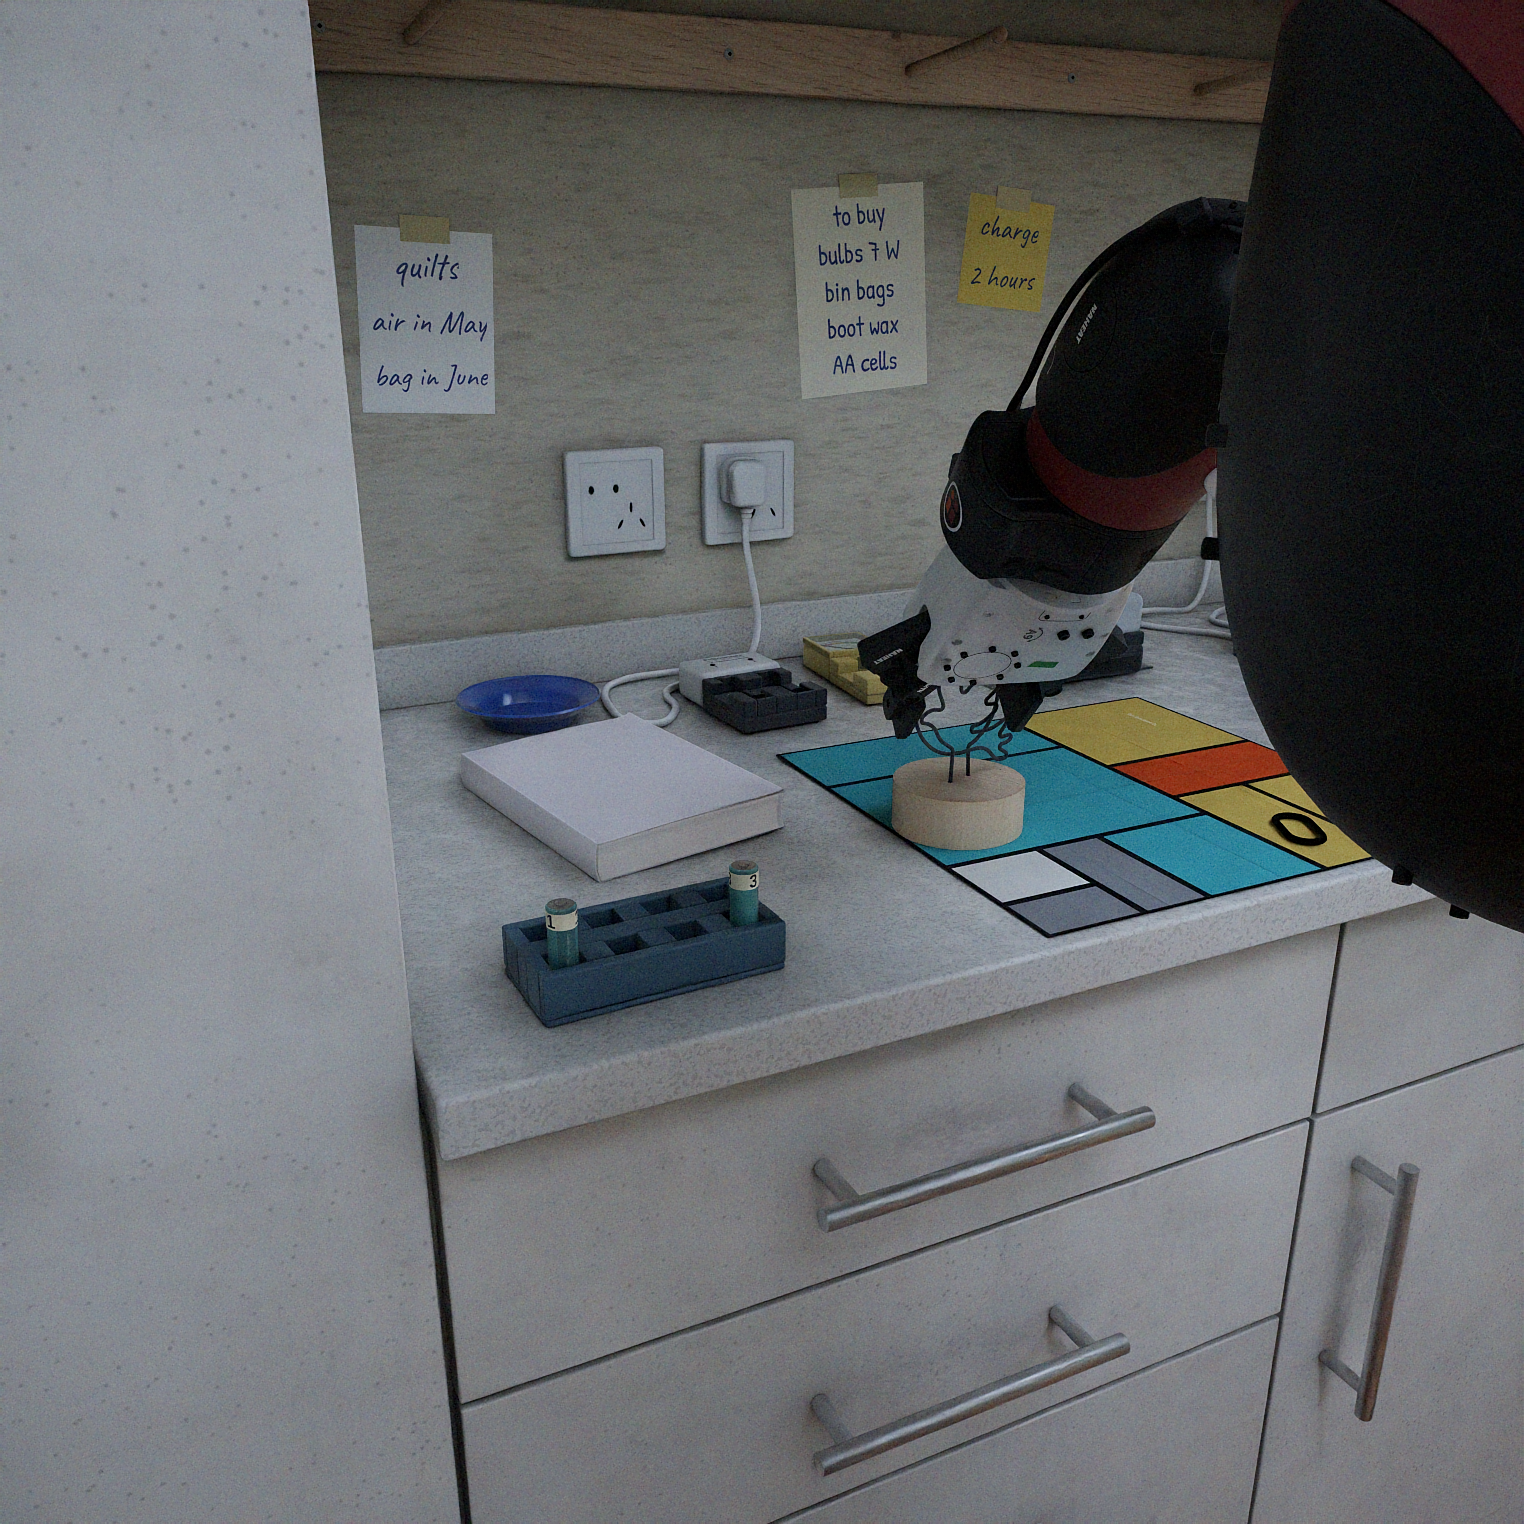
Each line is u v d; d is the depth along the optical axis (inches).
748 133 42.16
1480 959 35.01
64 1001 19.98
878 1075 27.31
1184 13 47.45
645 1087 23.73
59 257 17.17
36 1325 21.30
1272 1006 31.98
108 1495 22.74
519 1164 24.26
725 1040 24.17
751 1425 28.76
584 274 41.32
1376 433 6.85
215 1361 22.85
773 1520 29.96
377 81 37.34
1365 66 7.41
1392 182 7.01
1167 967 28.56
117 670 18.93
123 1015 20.42
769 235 43.44
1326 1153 34.68
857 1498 30.93
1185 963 28.77
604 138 40.37
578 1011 24.40
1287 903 29.58
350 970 21.76
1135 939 27.88
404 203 38.57
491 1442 25.90
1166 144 48.74
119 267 17.48
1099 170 47.88
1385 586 6.86
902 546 49.08
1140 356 20.28
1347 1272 36.75
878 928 27.95
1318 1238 35.68
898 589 49.35
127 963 20.21
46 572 18.18
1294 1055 32.90
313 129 17.95
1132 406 20.80
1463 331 6.49
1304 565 7.34
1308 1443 38.54
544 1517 27.05
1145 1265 32.88
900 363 46.79
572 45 38.55
